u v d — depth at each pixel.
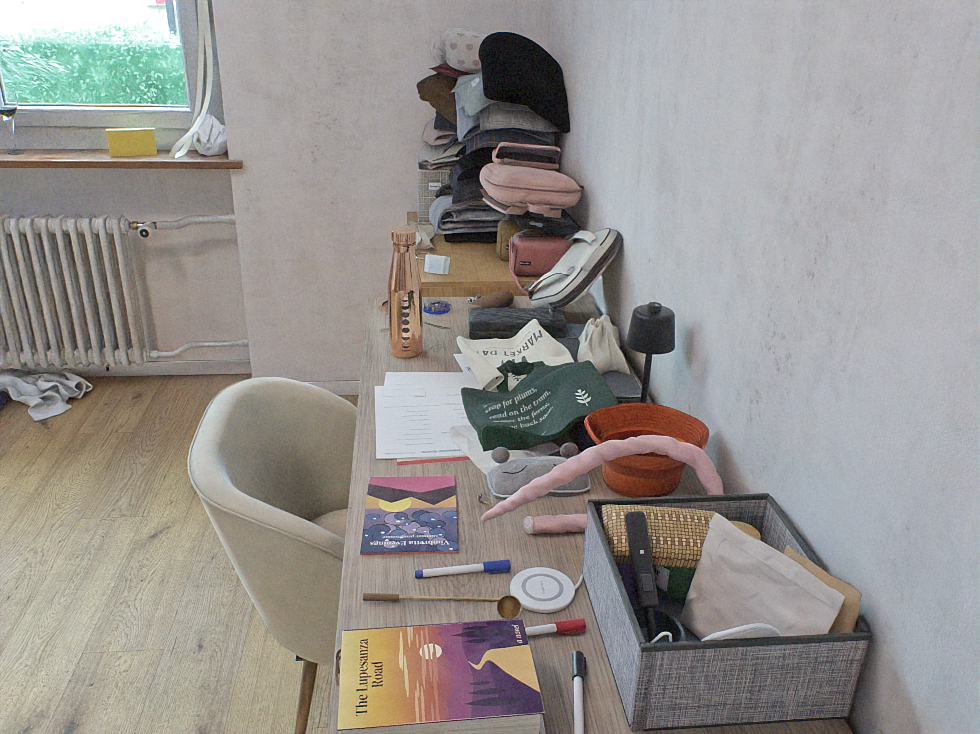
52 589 2.308
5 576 2.353
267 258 3.165
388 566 1.219
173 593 2.304
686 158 1.536
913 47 0.852
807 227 1.082
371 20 2.850
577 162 2.487
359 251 3.188
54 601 2.264
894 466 0.899
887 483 0.913
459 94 2.675
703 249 1.458
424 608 1.139
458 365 1.865
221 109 3.104
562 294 1.967
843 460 1.004
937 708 0.834
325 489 1.841
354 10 2.832
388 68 2.920
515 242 2.384
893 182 0.891
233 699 1.971
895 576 0.901
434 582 1.188
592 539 1.139
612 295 2.101
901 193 0.877
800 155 1.097
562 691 1.010
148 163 2.947
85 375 3.524
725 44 1.342
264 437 1.711
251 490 1.593
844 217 0.991
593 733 0.955
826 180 1.031
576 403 1.503
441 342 1.982
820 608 0.963
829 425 1.036
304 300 3.250
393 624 1.109
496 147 2.614
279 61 2.877
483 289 2.412
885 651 0.923
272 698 1.976
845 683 0.957
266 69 2.884
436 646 0.979
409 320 1.850
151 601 2.273
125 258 3.179
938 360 0.821
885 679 0.924
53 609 2.235
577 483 1.396
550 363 1.799
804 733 0.961
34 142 3.090
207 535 2.547
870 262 0.938
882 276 0.915
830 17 1.014
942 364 0.815
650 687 0.929
